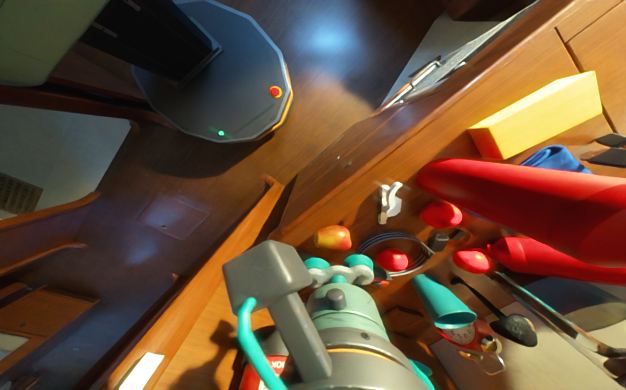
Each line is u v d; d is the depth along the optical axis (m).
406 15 0.731
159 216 1.185
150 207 1.149
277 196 0.885
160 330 0.229
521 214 0.137
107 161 0.992
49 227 1.000
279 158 1.012
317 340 0.064
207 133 0.706
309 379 0.061
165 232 1.252
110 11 0.338
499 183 0.158
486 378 0.441
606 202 0.101
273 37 0.755
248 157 1.004
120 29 0.373
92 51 0.762
